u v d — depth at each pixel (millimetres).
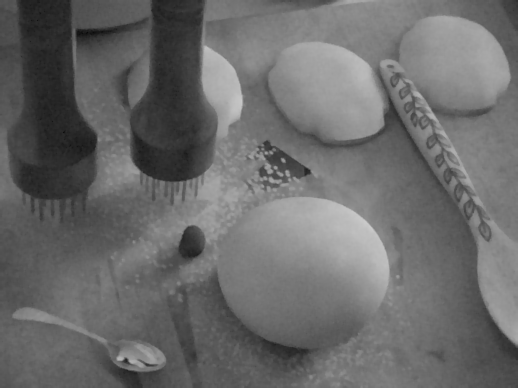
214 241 902
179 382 824
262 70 1020
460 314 875
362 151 969
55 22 777
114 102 985
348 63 1014
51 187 860
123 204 919
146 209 917
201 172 891
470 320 872
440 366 845
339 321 817
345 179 949
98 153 949
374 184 948
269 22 1059
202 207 922
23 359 827
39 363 826
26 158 848
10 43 1051
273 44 1041
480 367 847
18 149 851
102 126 968
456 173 939
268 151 963
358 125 975
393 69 1011
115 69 1009
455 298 883
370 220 925
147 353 831
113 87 996
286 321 815
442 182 941
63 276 873
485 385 838
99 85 997
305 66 1009
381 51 1045
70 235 897
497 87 1010
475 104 1001
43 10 769
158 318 855
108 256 887
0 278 868
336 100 987
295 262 824
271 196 933
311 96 987
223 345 845
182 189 911
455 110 999
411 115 976
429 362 847
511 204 944
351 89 996
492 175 962
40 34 782
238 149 962
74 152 850
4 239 890
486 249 897
